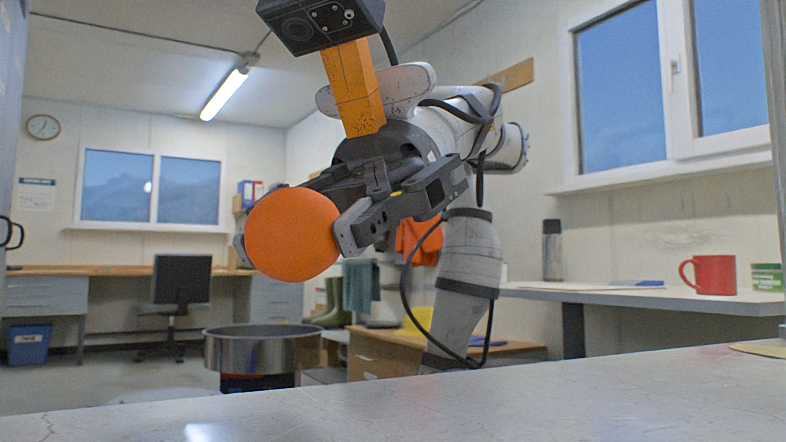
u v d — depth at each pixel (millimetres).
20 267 3970
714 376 417
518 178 2347
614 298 1160
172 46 3277
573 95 2121
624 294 1155
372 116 353
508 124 730
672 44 1718
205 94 4209
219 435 270
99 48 3312
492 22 2573
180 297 3889
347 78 353
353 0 314
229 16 2877
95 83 3959
